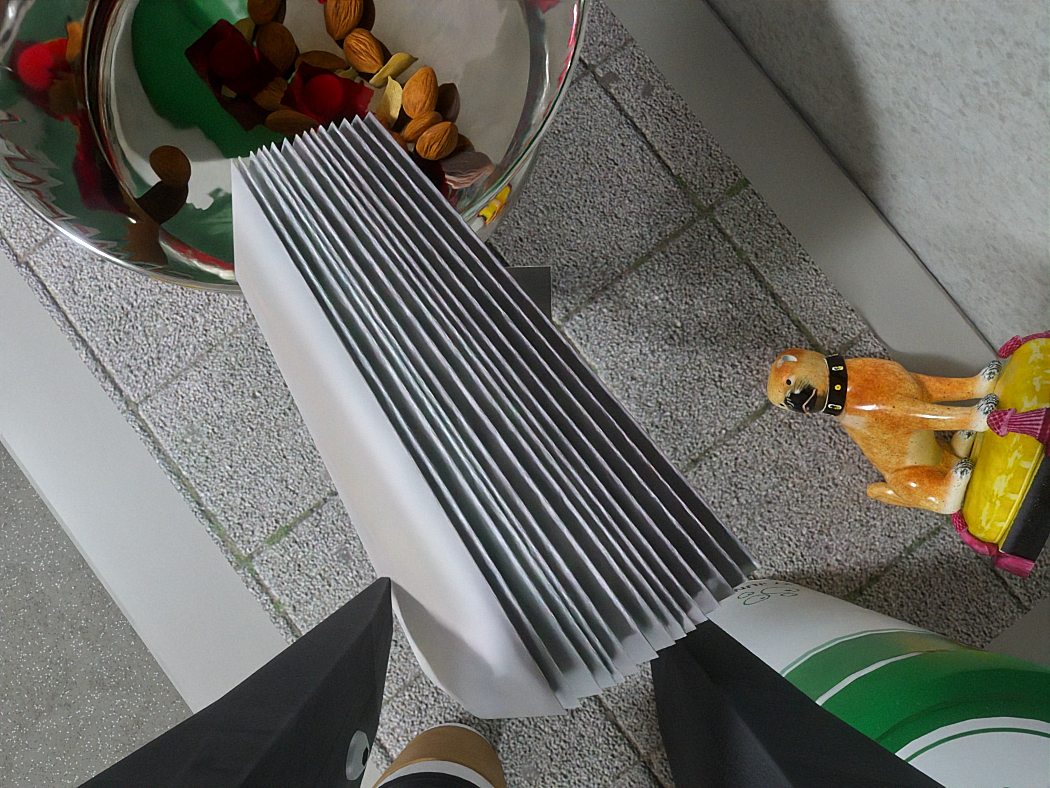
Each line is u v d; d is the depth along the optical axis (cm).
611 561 8.8
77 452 37.9
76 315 38.2
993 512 31.5
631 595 8.9
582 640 8.5
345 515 37.4
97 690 125.8
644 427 37.6
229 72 32.2
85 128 27.9
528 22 28.4
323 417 11.2
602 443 9.5
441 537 9.1
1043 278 32.8
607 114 38.9
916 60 31.0
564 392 9.5
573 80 39.1
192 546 37.6
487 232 29.5
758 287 38.2
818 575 37.0
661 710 11.1
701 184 38.6
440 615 10.6
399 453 9.1
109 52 31.2
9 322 38.5
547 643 8.9
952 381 33.9
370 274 9.5
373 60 33.2
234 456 37.6
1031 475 29.9
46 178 24.5
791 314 38.1
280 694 8.7
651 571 8.9
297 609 37.0
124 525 37.6
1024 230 32.0
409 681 36.7
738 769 8.5
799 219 38.7
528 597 8.8
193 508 37.4
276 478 37.5
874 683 19.5
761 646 26.7
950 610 36.9
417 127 31.9
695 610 8.9
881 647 22.0
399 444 8.9
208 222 31.9
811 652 23.7
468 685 11.0
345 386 9.7
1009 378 31.2
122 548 37.6
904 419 32.9
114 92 31.3
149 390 37.9
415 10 33.4
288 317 10.5
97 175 27.1
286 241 9.4
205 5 32.7
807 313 38.1
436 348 9.1
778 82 39.7
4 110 24.6
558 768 36.3
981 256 35.2
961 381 33.8
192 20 32.7
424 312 9.3
